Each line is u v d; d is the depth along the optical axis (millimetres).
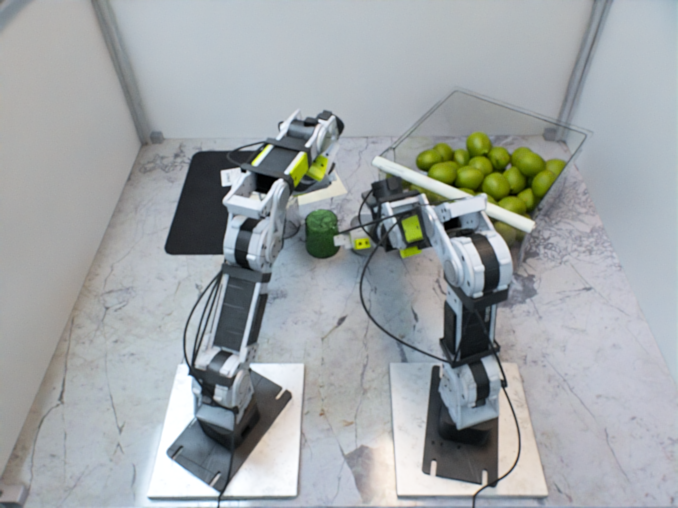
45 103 1114
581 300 1212
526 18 1374
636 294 1212
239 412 927
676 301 1064
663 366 1099
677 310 1061
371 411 1041
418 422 1009
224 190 1472
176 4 1349
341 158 1564
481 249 745
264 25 1387
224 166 1541
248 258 863
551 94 1529
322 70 1476
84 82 1277
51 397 1070
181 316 1196
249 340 897
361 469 967
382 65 1465
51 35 1140
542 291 1230
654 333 1142
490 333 856
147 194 1469
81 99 1262
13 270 1004
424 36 1407
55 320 1144
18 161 1022
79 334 1168
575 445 992
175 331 1170
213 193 1464
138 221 1399
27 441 1011
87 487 953
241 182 870
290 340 1150
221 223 1386
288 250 1324
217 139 1632
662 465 967
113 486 954
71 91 1217
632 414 1031
